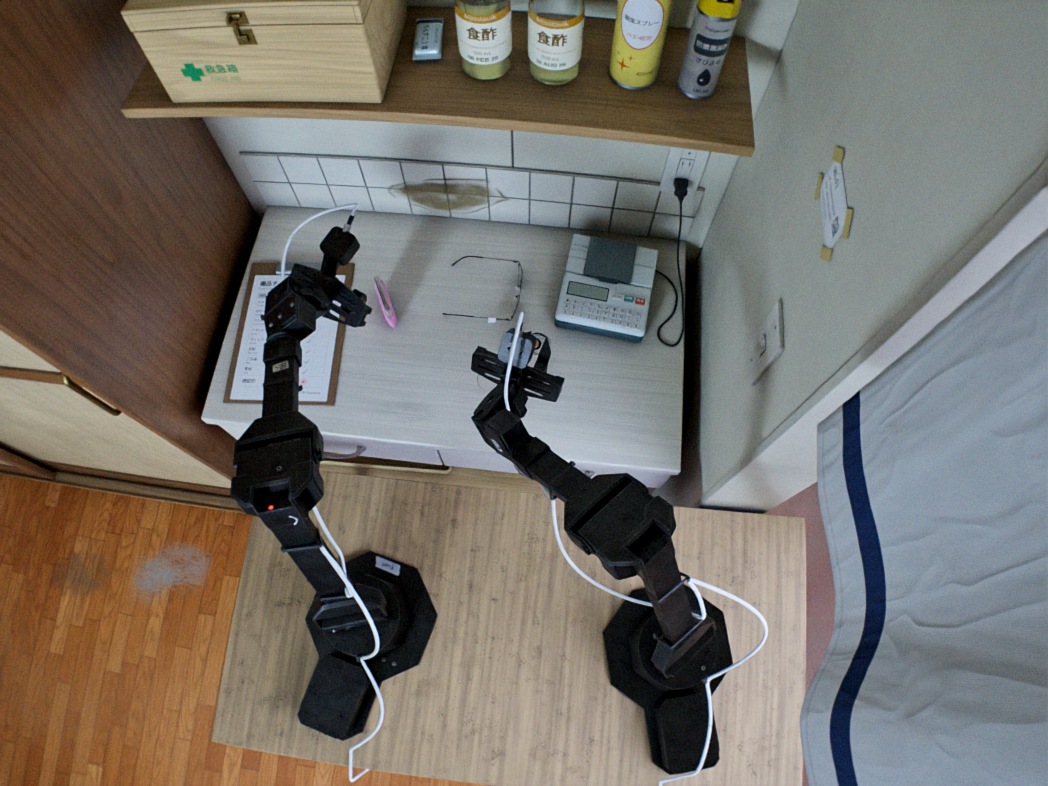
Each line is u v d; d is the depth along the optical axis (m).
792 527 1.115
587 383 1.226
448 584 1.080
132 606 1.881
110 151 0.889
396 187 1.273
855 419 0.469
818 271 0.708
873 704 0.369
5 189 0.699
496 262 1.316
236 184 1.296
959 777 0.273
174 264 1.114
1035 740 0.228
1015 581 0.288
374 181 1.261
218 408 1.204
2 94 0.662
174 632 1.858
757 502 1.082
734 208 1.111
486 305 1.282
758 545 1.104
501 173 1.205
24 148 0.717
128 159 0.936
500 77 0.824
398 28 0.831
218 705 1.005
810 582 1.924
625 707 1.013
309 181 1.277
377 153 1.196
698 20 0.713
